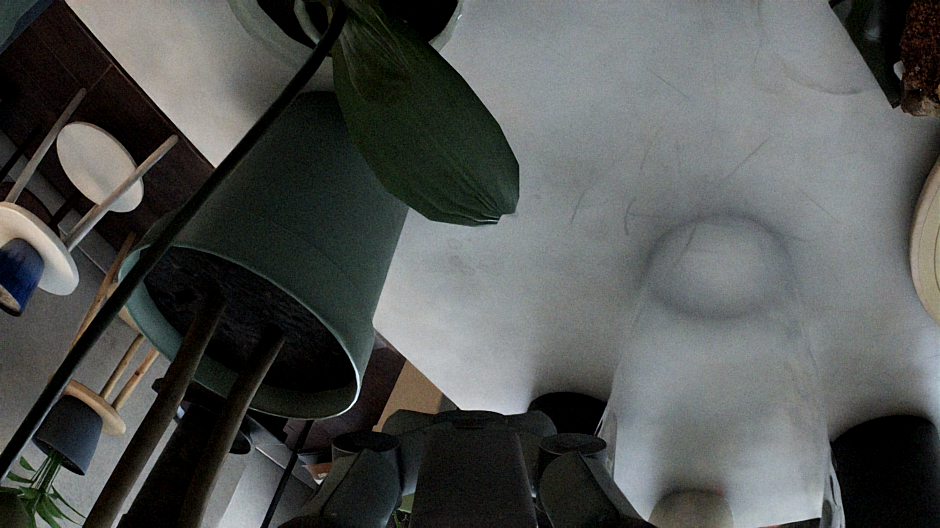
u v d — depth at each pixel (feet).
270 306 1.197
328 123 1.347
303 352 1.293
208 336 1.164
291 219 1.142
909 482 1.530
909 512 1.458
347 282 1.149
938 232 1.152
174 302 1.296
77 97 4.951
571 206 1.508
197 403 3.819
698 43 1.145
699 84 1.205
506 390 2.104
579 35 1.204
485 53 1.285
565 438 0.556
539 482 0.542
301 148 1.271
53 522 4.848
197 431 3.814
